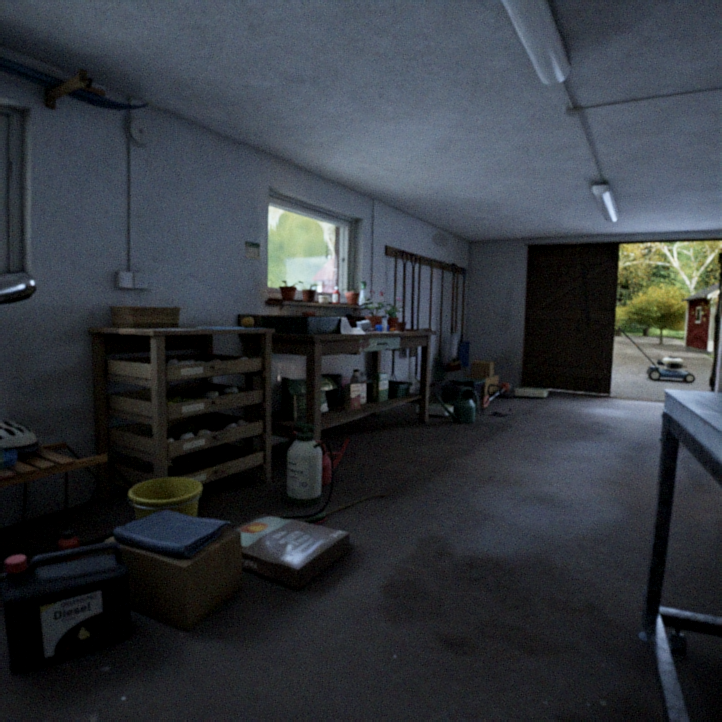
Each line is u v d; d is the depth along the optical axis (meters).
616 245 6.297
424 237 5.727
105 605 1.351
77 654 1.308
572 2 1.632
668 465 1.362
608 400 6.060
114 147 2.428
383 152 3.319
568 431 4.301
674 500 2.626
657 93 2.270
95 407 2.428
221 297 3.129
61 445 2.173
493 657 1.373
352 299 4.257
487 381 6.027
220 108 2.626
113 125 2.411
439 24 1.809
